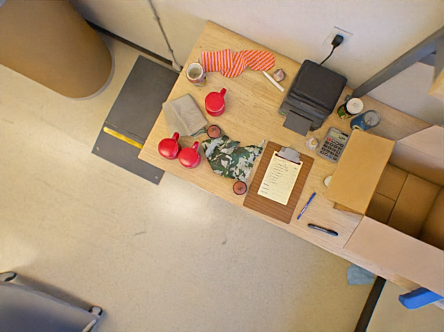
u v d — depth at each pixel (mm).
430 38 749
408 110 1143
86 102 2032
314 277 1964
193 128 1136
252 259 1970
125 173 2003
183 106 1140
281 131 1154
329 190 933
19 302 1807
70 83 1740
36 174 2002
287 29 1003
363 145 926
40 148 2013
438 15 728
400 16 752
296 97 1020
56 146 2014
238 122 1156
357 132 941
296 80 1020
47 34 1377
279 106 1160
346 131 1154
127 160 1994
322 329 1943
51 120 2024
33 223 1982
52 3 1380
